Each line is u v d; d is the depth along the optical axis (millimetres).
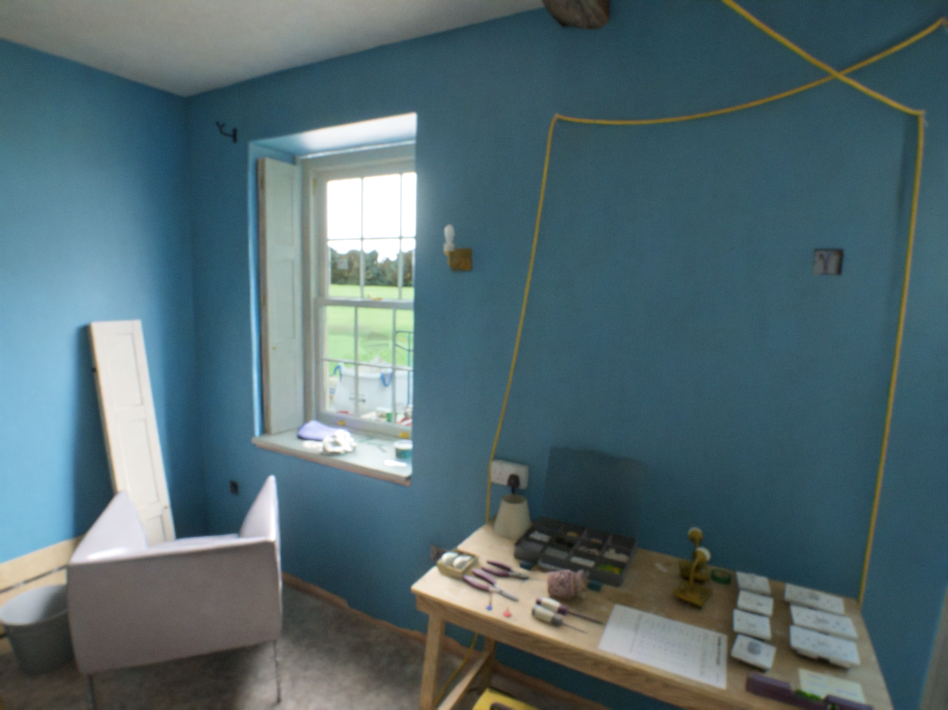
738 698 1096
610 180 1745
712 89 1565
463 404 2125
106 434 2454
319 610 2605
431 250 2117
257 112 2511
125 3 1770
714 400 1666
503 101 1896
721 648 1257
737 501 1664
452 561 1606
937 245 1345
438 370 2166
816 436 1536
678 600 1462
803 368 1534
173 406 2867
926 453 1406
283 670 2178
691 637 1299
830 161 1441
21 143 2121
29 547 2280
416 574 2349
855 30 1374
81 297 2398
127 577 1725
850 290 1454
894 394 1429
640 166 1694
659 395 1748
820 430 1529
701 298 1651
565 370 1899
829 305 1484
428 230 2113
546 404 1950
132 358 2566
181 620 1805
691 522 1742
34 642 2009
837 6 1386
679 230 1659
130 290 2600
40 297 2247
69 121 2274
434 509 2257
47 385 2302
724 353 1636
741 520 1664
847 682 1136
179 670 2142
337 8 1819
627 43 1667
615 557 1649
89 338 2426
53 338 2308
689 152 1618
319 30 1986
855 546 1514
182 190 2795
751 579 1505
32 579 2276
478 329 2053
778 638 1296
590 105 1748
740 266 1586
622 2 1658
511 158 1906
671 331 1706
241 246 2669
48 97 2189
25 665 2033
